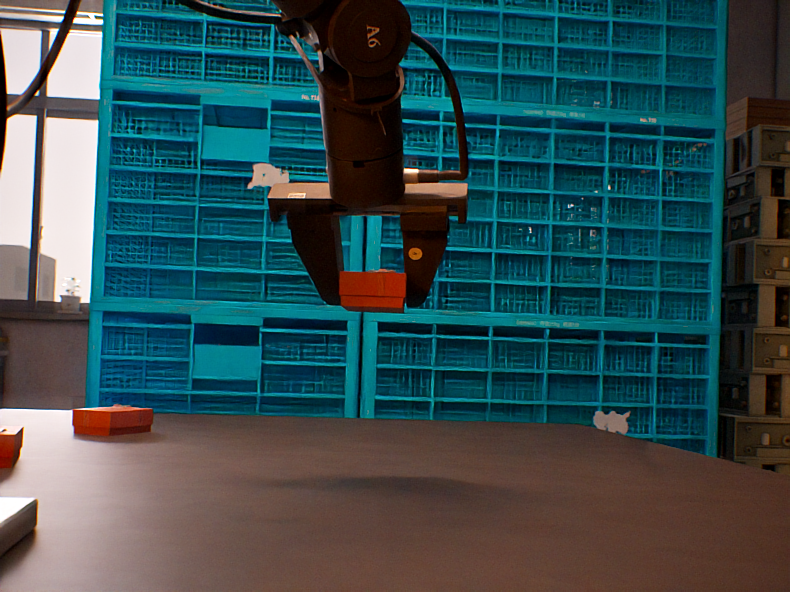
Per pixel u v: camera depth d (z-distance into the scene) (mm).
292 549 515
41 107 5871
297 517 612
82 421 1098
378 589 435
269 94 1705
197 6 676
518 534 581
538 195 2241
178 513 611
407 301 800
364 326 1720
